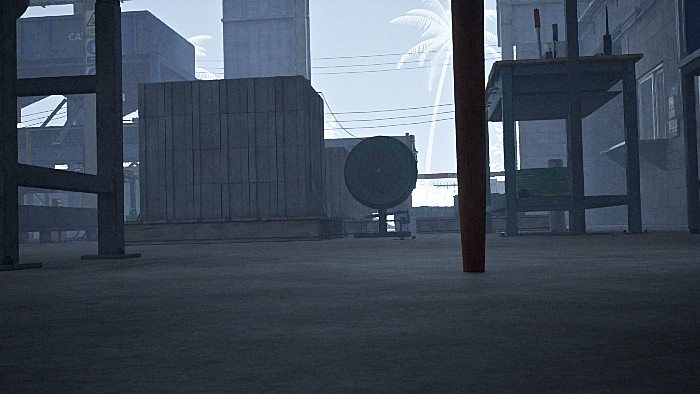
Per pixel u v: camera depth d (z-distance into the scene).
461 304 0.568
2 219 1.396
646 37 9.219
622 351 0.344
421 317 0.493
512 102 3.673
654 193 9.087
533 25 13.347
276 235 3.974
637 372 0.296
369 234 4.691
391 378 0.297
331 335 0.421
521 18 13.375
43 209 6.597
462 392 0.268
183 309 0.586
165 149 4.200
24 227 6.298
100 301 0.676
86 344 0.411
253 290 0.755
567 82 3.529
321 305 0.588
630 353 0.338
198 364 0.340
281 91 4.130
